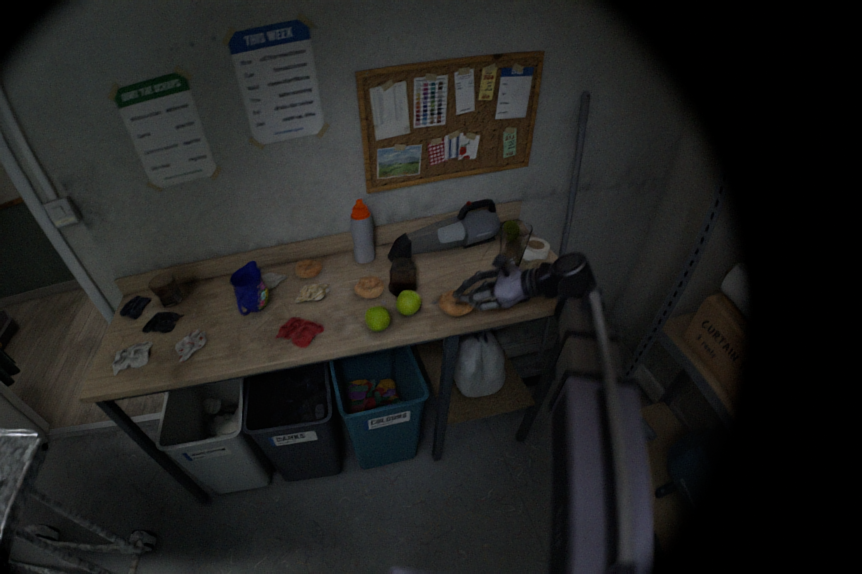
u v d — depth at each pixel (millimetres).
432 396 1794
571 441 411
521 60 955
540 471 1444
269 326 1073
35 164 959
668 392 1416
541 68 968
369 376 1735
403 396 1640
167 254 1244
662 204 1337
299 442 1318
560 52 952
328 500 1497
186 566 1359
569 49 947
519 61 956
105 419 1961
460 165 1155
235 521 1478
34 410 2073
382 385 1734
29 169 979
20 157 950
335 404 1840
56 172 1001
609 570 295
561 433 451
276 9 826
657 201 1345
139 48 835
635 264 1560
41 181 995
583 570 309
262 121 1002
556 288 699
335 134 1054
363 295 1088
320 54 909
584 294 562
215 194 1127
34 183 1009
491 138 1104
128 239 1185
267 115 993
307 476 1548
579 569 310
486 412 1349
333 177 1141
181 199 1122
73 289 3037
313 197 1177
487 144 1116
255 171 1097
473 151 1126
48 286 2978
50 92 857
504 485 1430
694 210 1182
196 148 1025
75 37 784
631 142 1162
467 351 1290
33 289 2981
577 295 595
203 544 1420
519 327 1750
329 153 1089
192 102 942
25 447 804
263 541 1406
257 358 986
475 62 951
